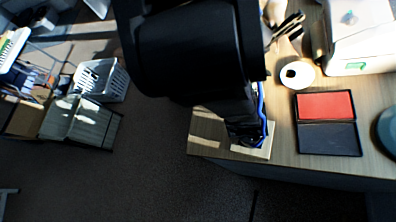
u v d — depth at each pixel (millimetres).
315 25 455
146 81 123
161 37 106
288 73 486
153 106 1608
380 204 765
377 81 402
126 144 1567
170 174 1308
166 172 1325
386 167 345
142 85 126
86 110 1398
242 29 91
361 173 356
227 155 468
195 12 100
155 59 110
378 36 316
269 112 468
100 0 2484
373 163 354
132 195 1363
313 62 471
